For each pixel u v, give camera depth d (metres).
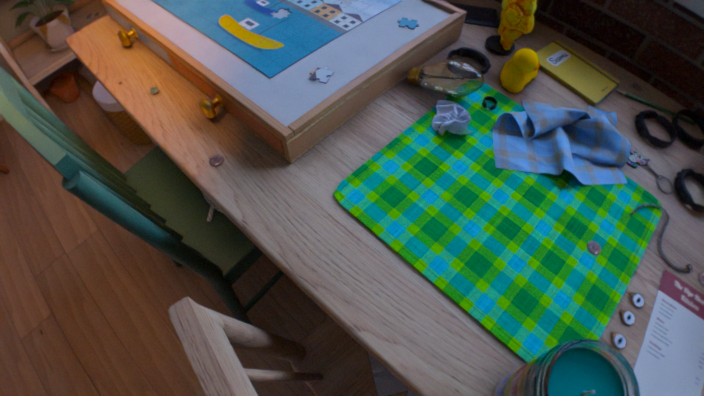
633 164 0.515
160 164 0.859
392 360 0.379
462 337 0.391
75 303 1.127
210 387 0.238
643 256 0.440
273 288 1.176
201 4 0.636
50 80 1.674
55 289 1.148
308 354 0.648
